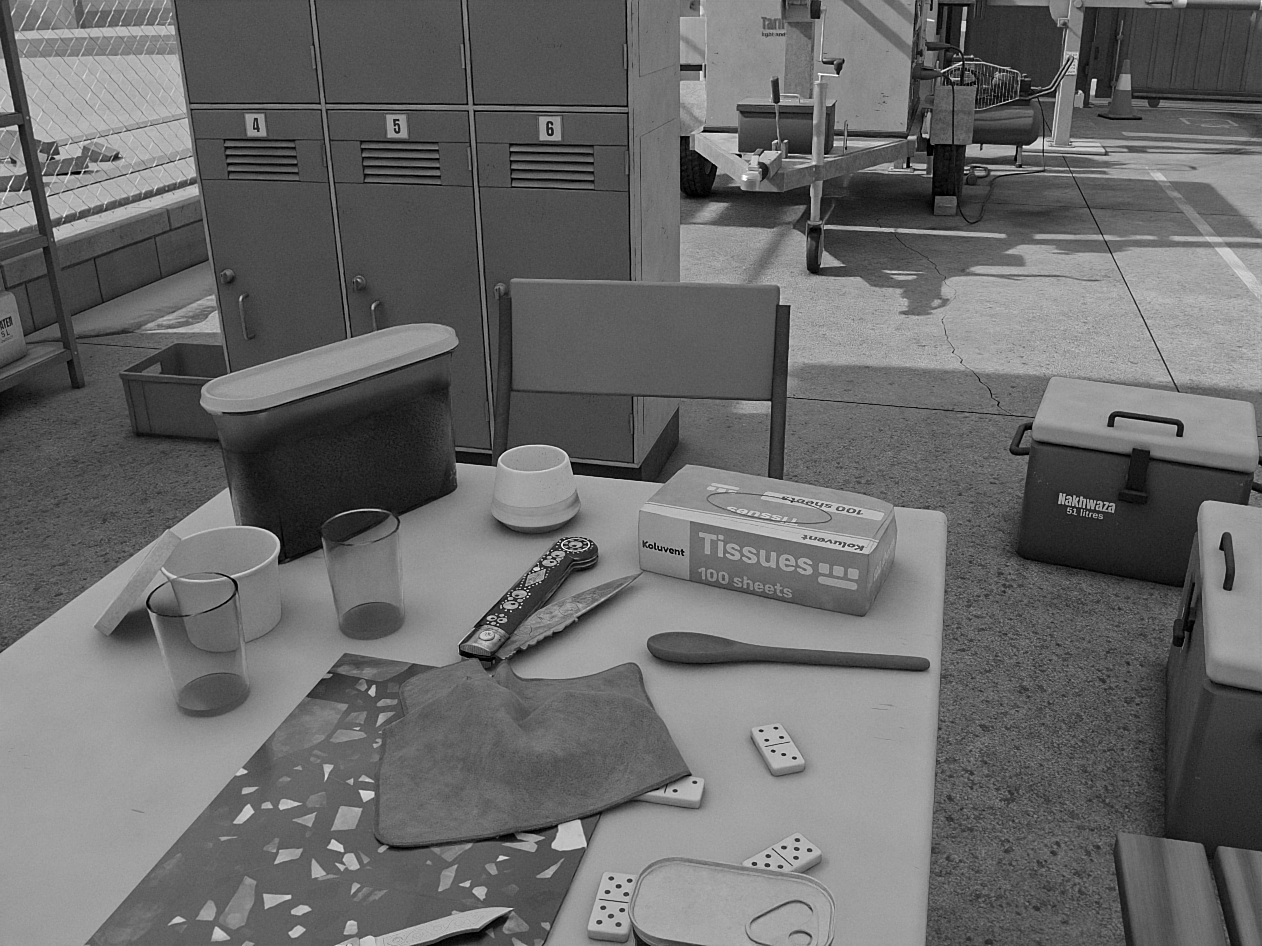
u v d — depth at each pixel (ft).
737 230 18.973
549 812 2.414
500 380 5.570
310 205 9.057
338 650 3.043
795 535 3.187
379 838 2.350
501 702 2.576
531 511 3.587
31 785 2.532
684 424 11.056
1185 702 5.848
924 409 11.348
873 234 18.611
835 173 16.061
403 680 2.891
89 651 3.043
